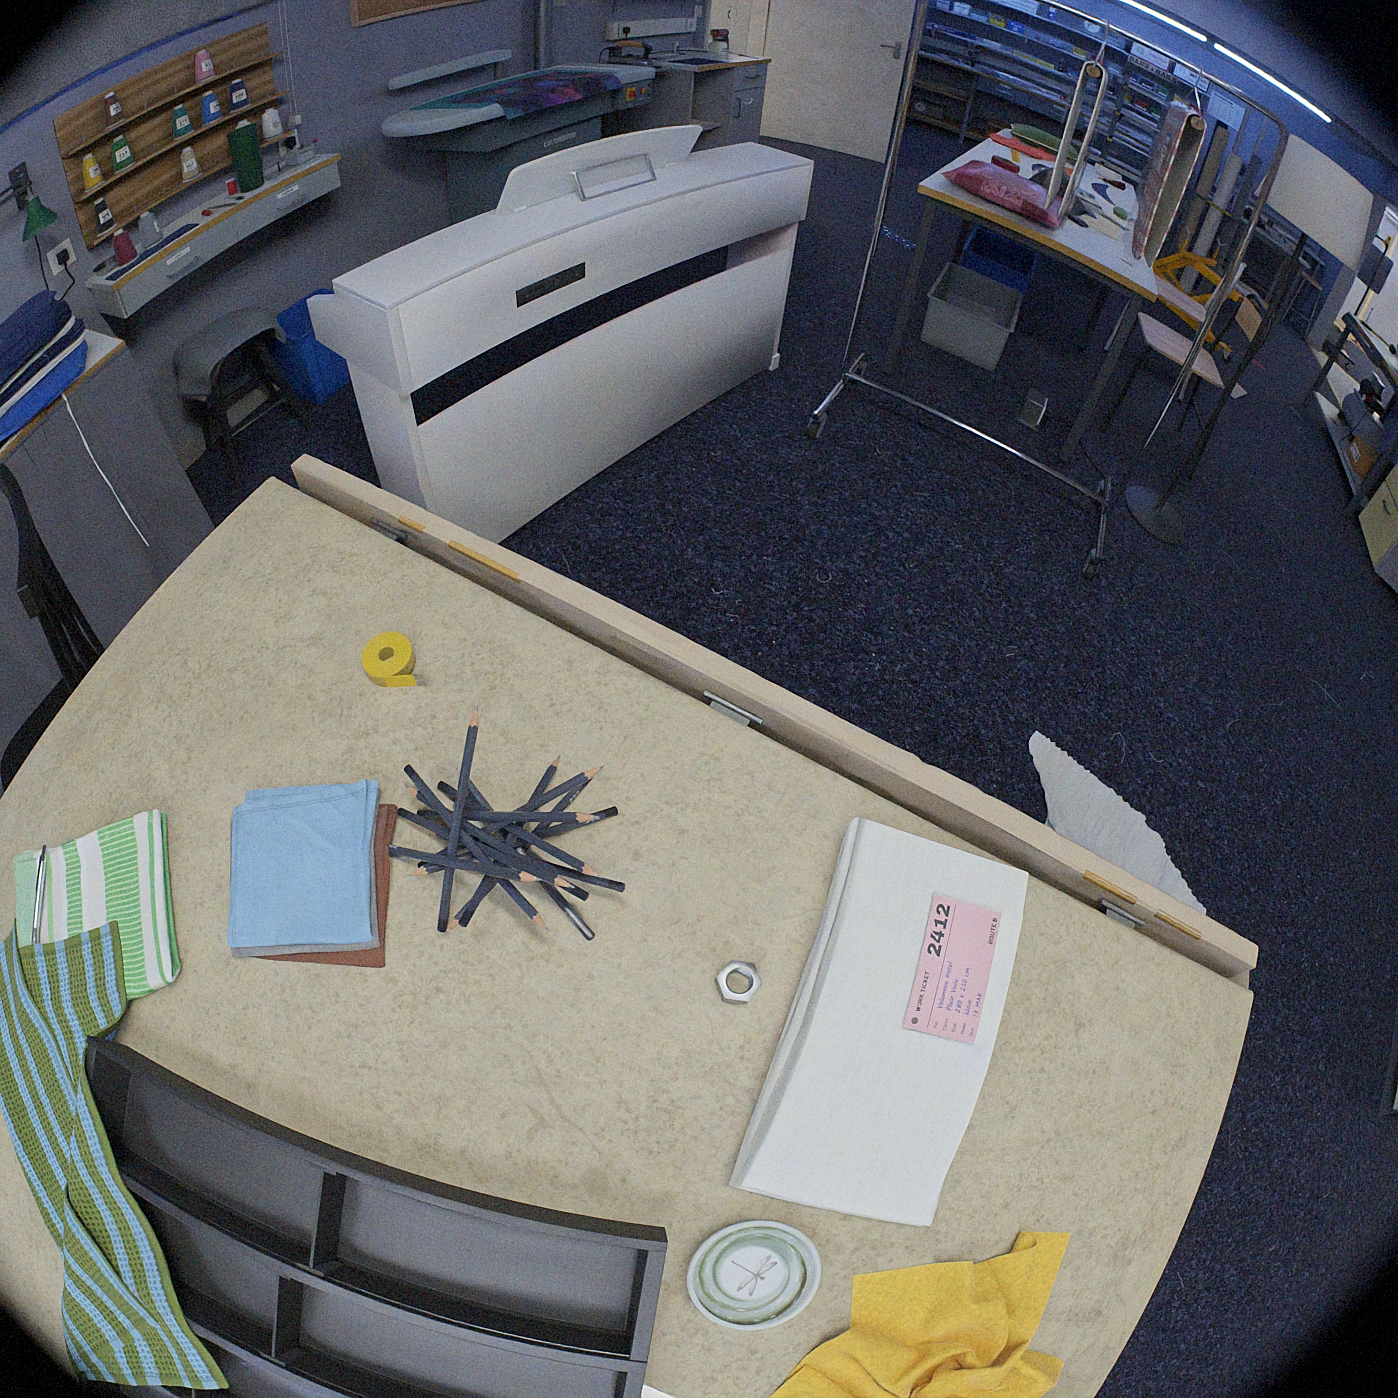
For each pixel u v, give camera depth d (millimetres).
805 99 3810
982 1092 472
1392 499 1981
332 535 723
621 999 506
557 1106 459
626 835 575
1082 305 3055
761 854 573
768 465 2032
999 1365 301
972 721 1627
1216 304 1217
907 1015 461
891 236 3156
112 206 1124
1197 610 1902
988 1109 464
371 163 1915
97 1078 360
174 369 1673
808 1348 356
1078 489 1917
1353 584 2148
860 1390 325
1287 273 1181
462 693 631
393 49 1593
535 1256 386
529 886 547
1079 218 1762
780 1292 379
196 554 704
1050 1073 477
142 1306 250
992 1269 382
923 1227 412
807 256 2880
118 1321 236
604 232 1313
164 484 1400
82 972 436
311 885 516
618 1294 374
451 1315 327
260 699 613
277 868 519
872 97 3624
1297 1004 1224
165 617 656
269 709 608
